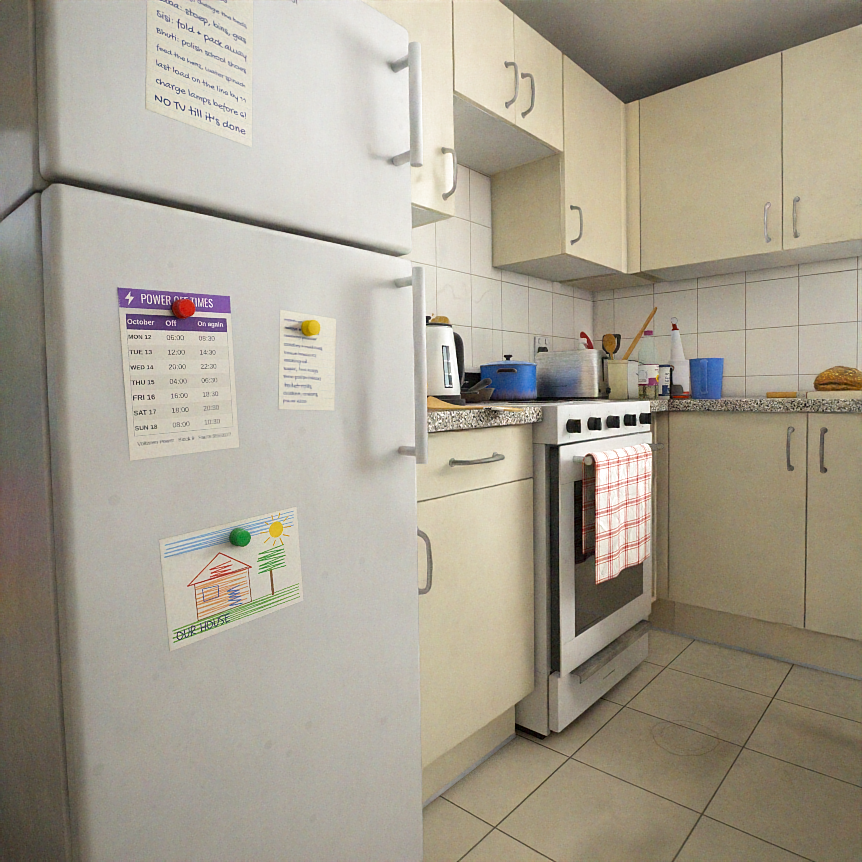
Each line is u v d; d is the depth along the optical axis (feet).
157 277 2.454
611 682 5.869
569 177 7.143
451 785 4.687
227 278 2.687
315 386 3.059
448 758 4.664
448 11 5.451
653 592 7.365
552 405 5.040
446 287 7.114
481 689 4.616
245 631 2.781
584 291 9.670
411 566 3.614
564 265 7.798
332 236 3.162
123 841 2.378
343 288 3.188
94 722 2.294
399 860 3.573
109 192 2.401
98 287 2.286
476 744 4.933
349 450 3.237
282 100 2.885
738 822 4.214
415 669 3.654
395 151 3.460
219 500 2.675
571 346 9.378
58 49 2.165
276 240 2.875
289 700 2.969
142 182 2.401
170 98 2.476
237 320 2.728
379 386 3.395
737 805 4.389
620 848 4.002
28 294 2.399
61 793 2.411
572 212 7.208
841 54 6.598
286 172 2.910
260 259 2.811
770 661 6.718
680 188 7.847
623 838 4.092
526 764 4.948
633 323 9.448
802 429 6.323
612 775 4.779
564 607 5.078
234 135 2.697
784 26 7.202
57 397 2.212
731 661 6.744
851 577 6.079
